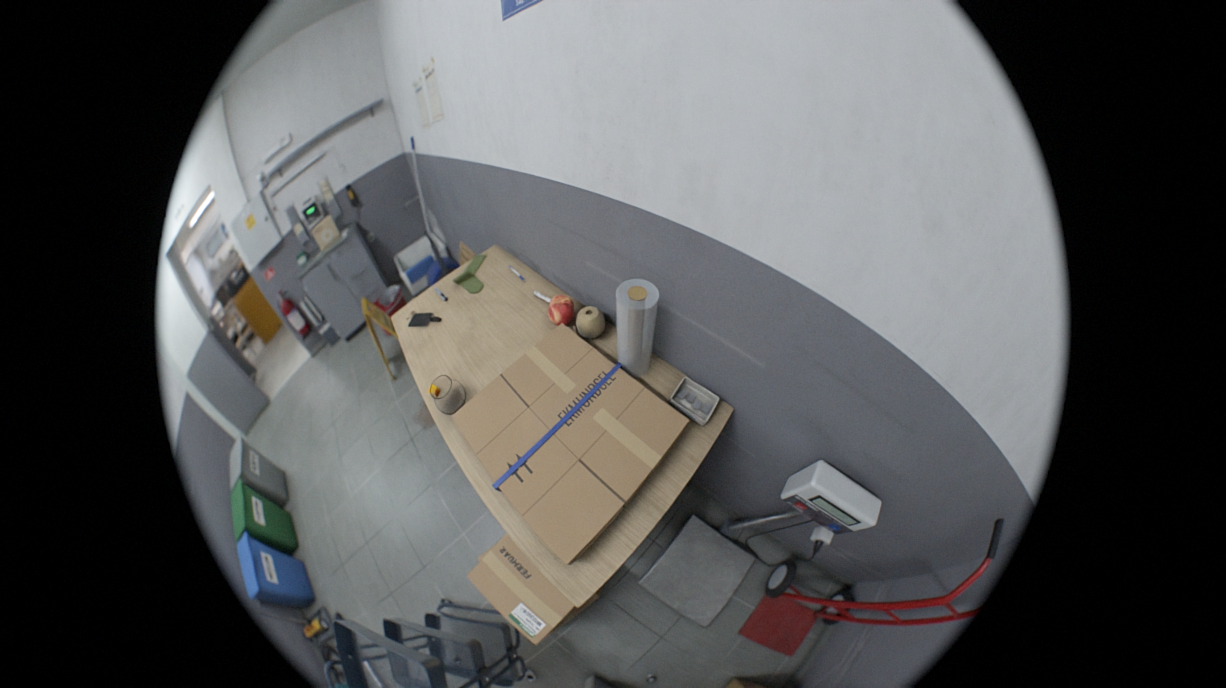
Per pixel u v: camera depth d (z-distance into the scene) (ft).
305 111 2.572
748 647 1.945
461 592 2.650
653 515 1.642
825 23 0.414
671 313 2.097
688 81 0.991
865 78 0.456
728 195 1.245
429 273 6.074
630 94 1.231
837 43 0.442
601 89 1.316
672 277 1.875
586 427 1.913
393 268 7.514
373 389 5.111
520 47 1.409
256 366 5.133
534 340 2.705
